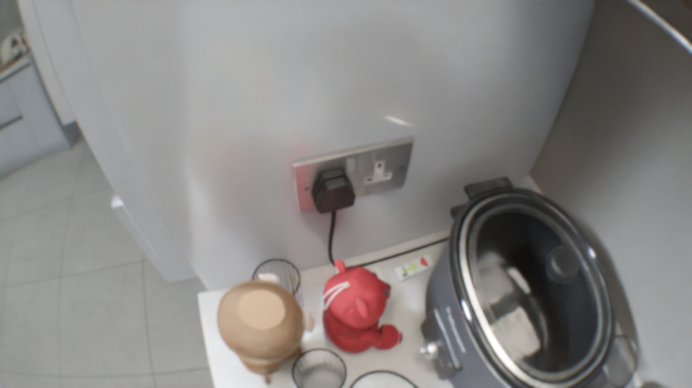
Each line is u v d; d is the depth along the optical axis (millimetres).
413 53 328
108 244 1634
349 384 457
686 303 232
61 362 1152
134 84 261
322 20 276
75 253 1579
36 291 1385
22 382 995
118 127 286
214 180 378
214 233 447
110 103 264
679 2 161
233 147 353
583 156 443
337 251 573
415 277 573
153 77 264
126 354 1254
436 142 442
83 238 1648
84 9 190
